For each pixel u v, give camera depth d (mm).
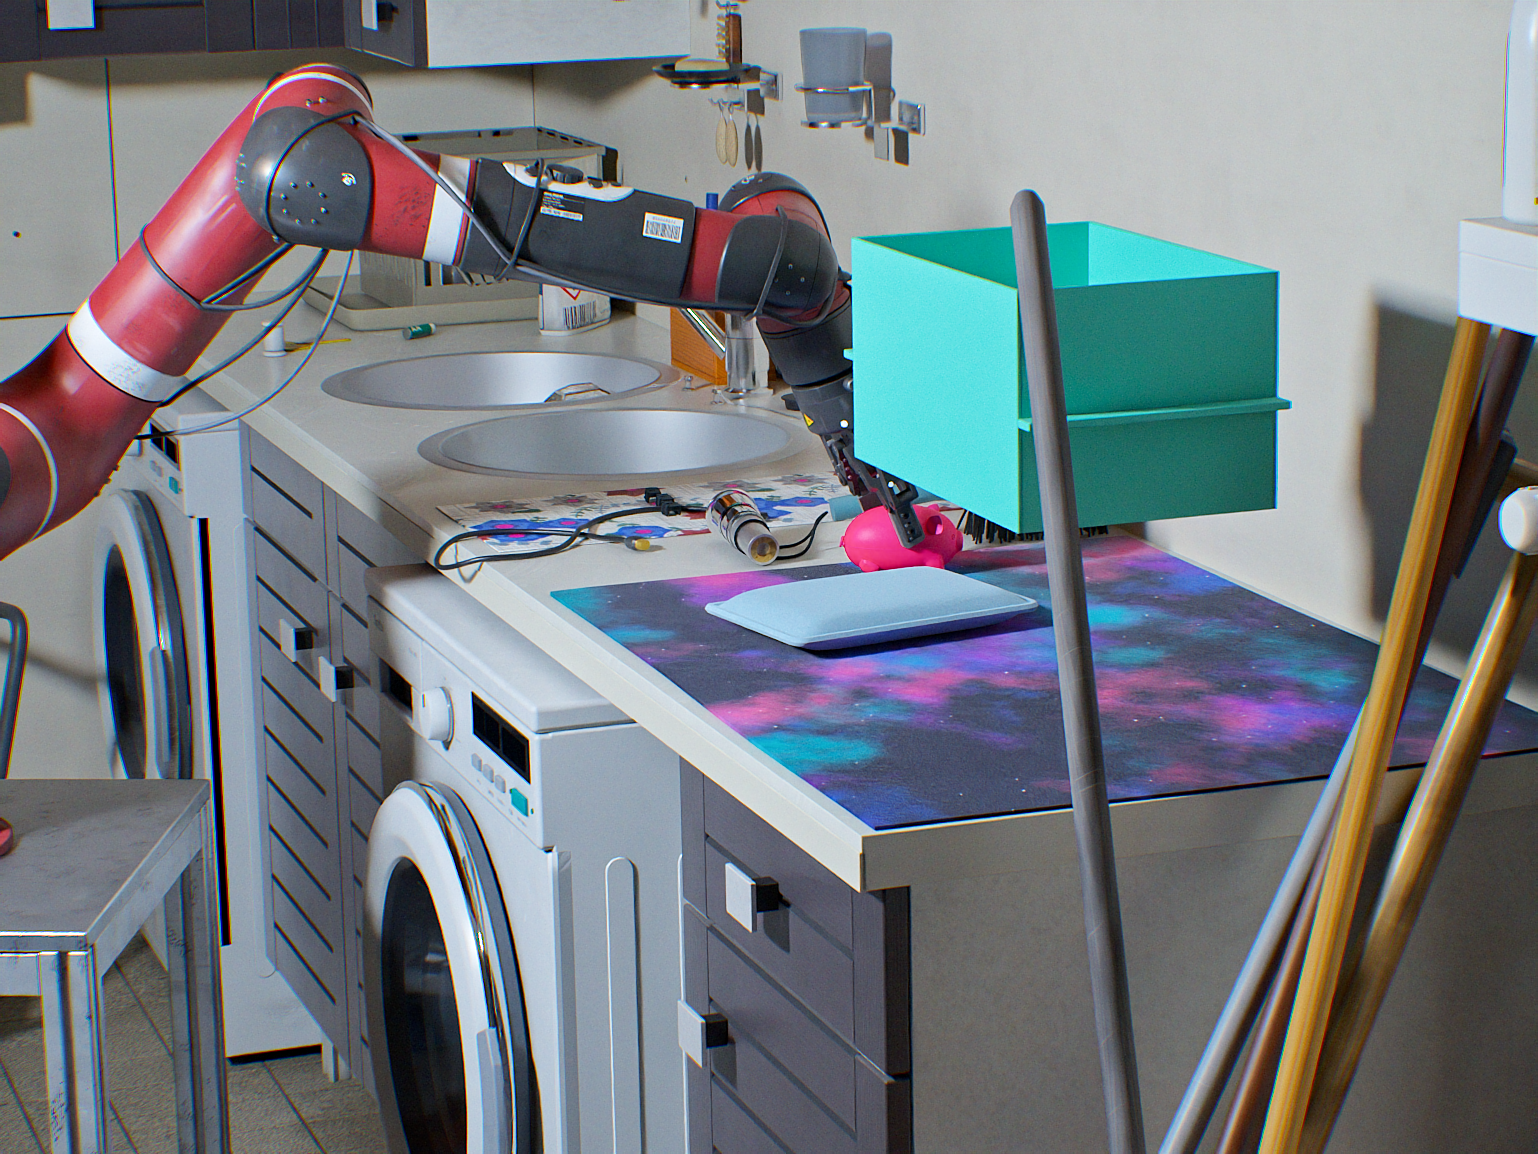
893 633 3066
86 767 5235
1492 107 2825
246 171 3022
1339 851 2524
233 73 5110
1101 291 2583
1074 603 2511
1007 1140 2655
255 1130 4545
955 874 2588
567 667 3202
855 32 4061
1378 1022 2741
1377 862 2713
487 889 3319
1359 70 3013
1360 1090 2748
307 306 5037
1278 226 3171
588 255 3042
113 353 3231
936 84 3858
